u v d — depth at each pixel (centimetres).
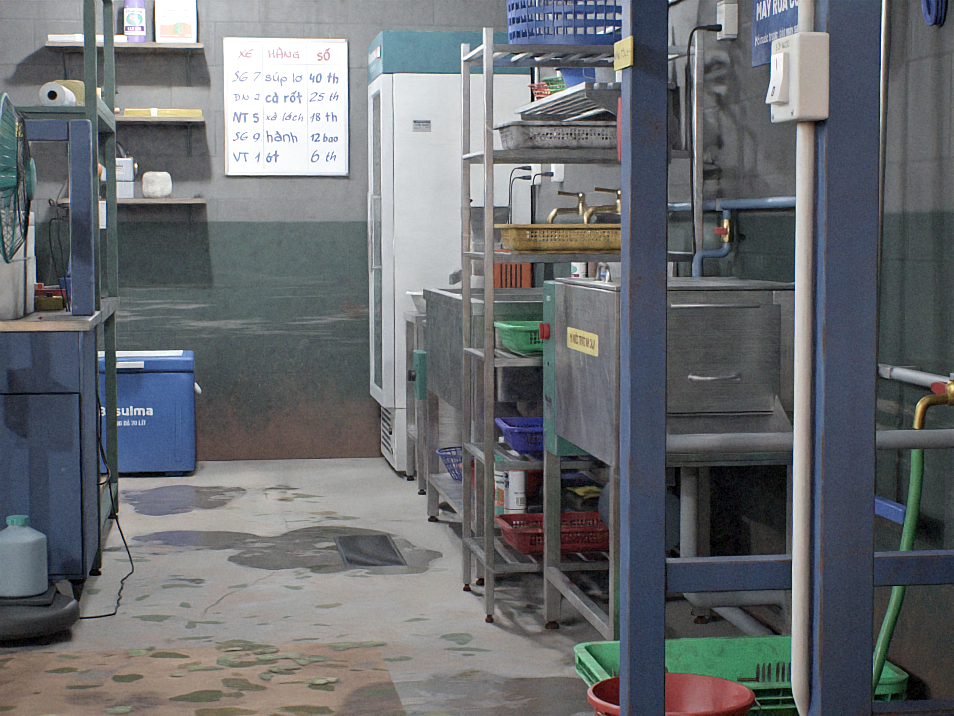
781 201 437.3
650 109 231.3
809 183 160.3
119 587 549.4
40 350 503.9
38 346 503.7
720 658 393.1
